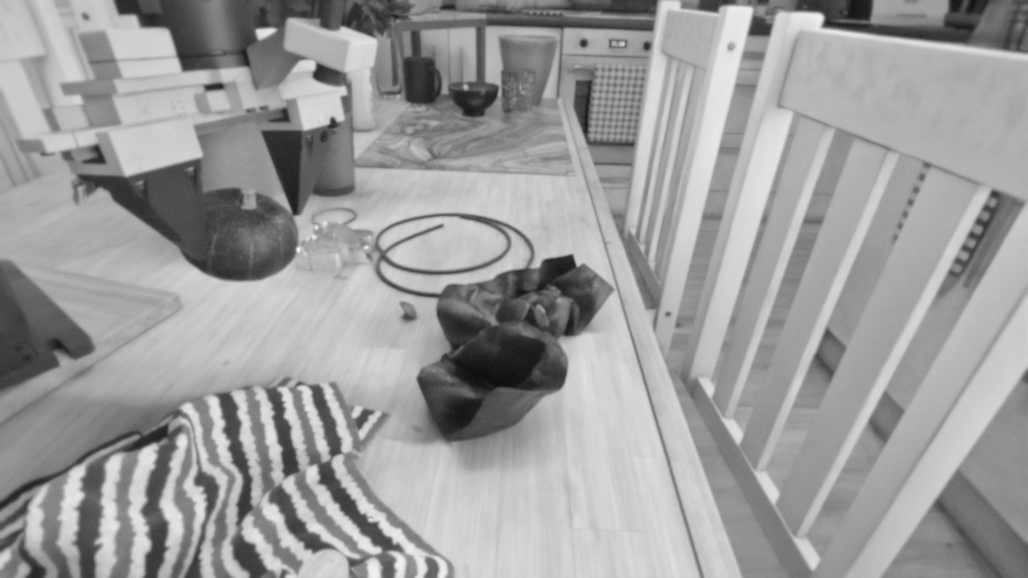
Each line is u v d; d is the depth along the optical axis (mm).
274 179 586
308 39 265
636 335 468
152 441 307
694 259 2282
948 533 1146
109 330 416
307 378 398
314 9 584
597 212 722
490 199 744
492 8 2361
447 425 345
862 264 1427
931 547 1115
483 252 596
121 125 247
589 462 337
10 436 339
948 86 417
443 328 403
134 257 558
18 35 767
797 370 612
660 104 1176
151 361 410
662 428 369
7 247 568
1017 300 352
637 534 293
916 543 1122
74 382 386
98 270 531
